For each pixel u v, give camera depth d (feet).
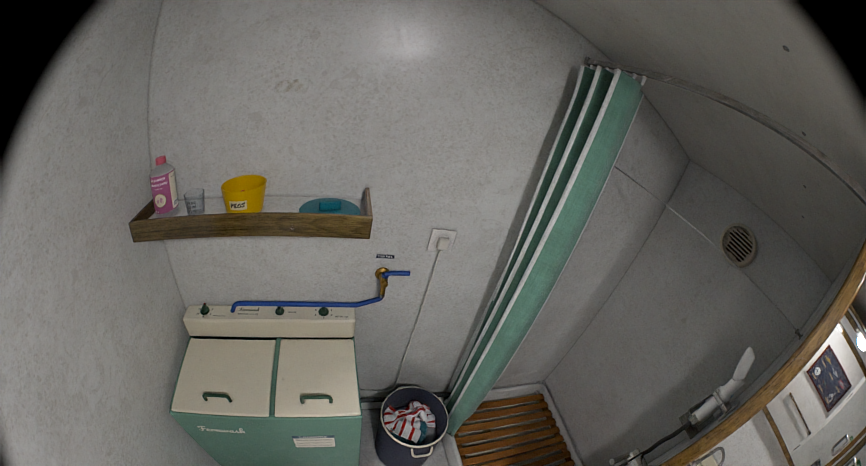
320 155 2.196
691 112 1.773
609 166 2.233
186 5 0.647
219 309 2.794
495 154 2.618
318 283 3.160
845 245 0.669
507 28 1.683
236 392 2.471
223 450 2.786
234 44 1.186
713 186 2.751
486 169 2.720
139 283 1.698
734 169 2.003
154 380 1.928
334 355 3.197
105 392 1.114
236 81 1.437
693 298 3.297
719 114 1.363
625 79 1.505
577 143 2.125
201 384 2.355
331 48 1.541
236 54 1.262
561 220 2.405
